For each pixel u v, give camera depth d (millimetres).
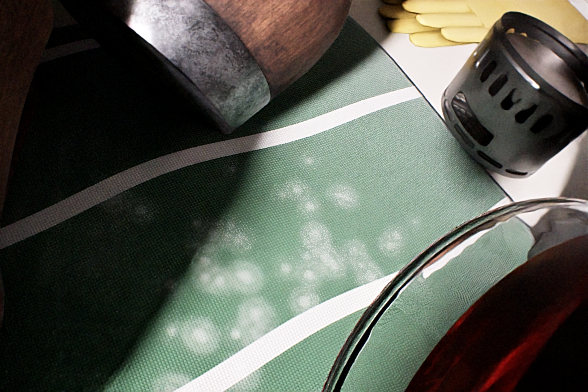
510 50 221
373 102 279
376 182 246
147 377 165
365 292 210
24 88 110
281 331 190
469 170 270
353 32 313
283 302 197
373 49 308
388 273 218
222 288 193
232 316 188
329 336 194
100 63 240
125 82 237
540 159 254
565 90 239
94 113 222
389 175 251
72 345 163
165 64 148
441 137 279
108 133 218
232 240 206
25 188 191
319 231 220
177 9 133
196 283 191
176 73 150
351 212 231
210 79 150
